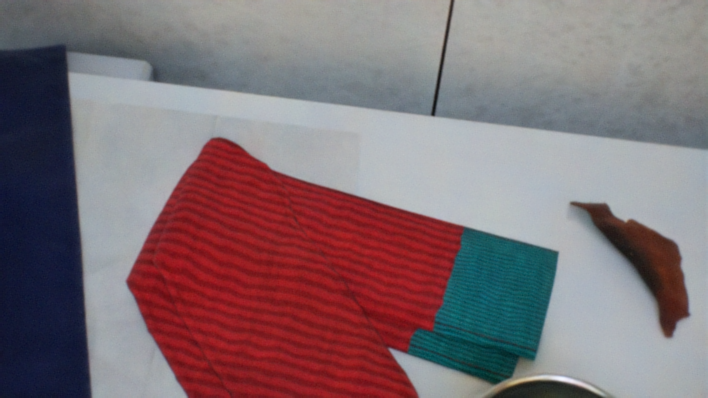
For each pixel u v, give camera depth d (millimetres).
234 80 682
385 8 637
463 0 628
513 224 566
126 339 499
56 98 598
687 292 542
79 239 534
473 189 580
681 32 630
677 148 614
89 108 597
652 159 606
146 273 510
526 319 515
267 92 687
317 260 519
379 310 513
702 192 592
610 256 556
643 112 672
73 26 665
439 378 499
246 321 500
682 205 584
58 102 596
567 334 521
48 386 477
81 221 543
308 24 649
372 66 666
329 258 528
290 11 644
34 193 551
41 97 598
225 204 533
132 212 550
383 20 642
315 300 507
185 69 680
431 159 592
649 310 535
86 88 608
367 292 518
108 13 656
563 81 661
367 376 487
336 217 547
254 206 537
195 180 538
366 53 660
